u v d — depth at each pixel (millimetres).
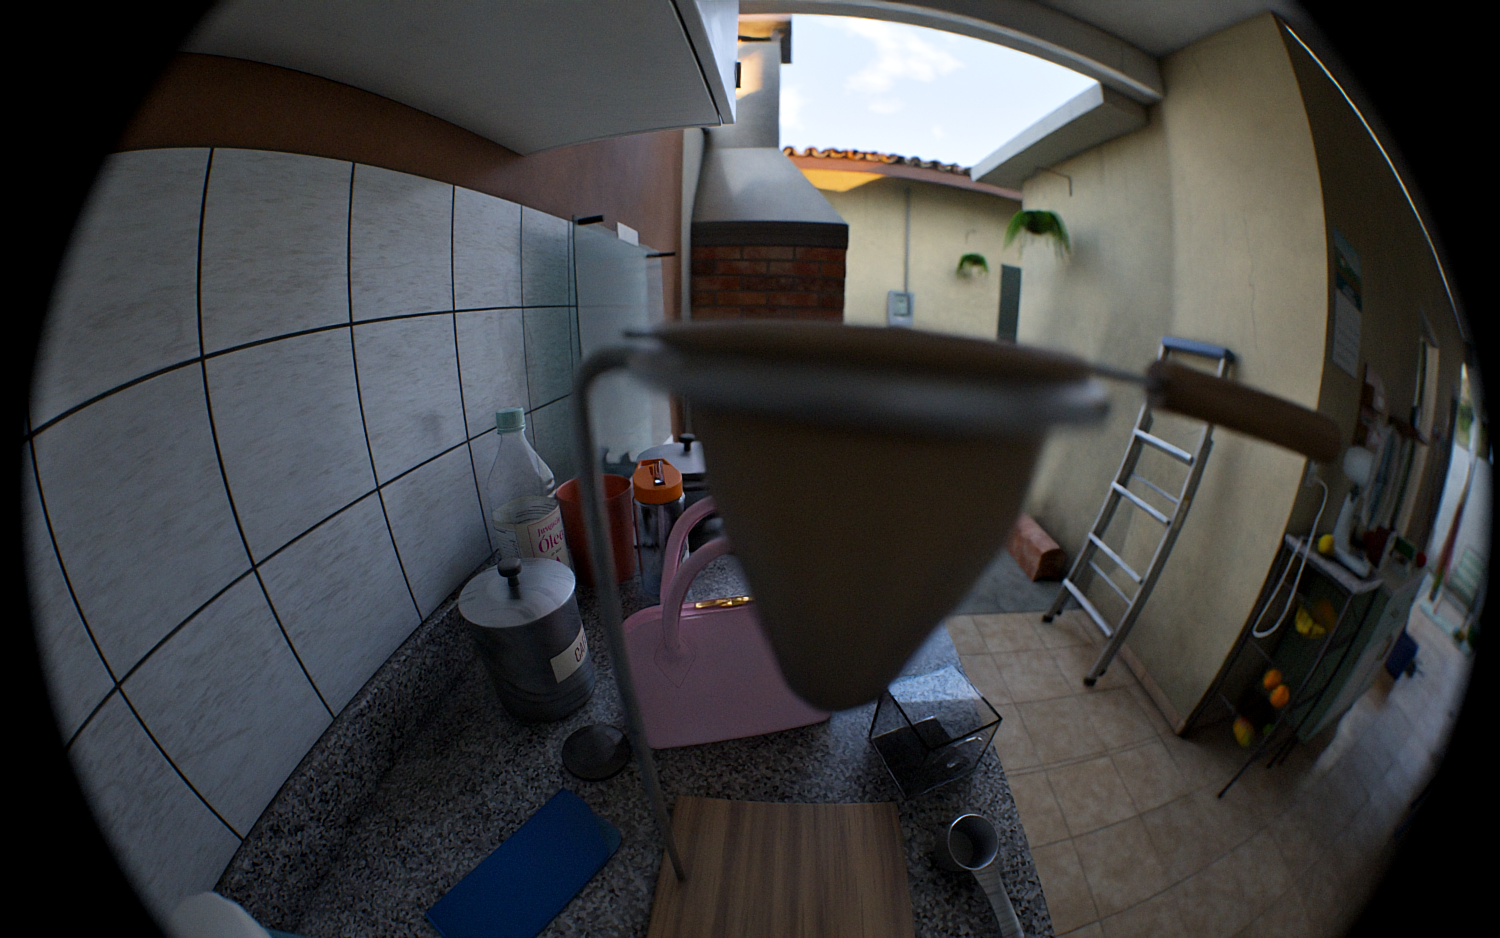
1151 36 586
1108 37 727
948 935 195
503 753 338
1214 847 591
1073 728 1237
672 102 372
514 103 307
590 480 125
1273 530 769
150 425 86
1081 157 1533
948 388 55
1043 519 2383
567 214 630
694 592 609
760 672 376
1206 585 1075
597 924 207
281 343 192
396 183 264
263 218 139
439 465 413
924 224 4093
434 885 198
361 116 190
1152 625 1357
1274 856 404
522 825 267
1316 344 524
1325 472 626
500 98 288
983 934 189
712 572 658
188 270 89
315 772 193
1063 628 1771
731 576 649
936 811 300
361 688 283
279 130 116
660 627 352
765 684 379
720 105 390
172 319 88
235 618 158
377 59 144
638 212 964
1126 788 944
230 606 155
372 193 240
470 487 472
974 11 821
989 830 252
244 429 170
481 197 398
